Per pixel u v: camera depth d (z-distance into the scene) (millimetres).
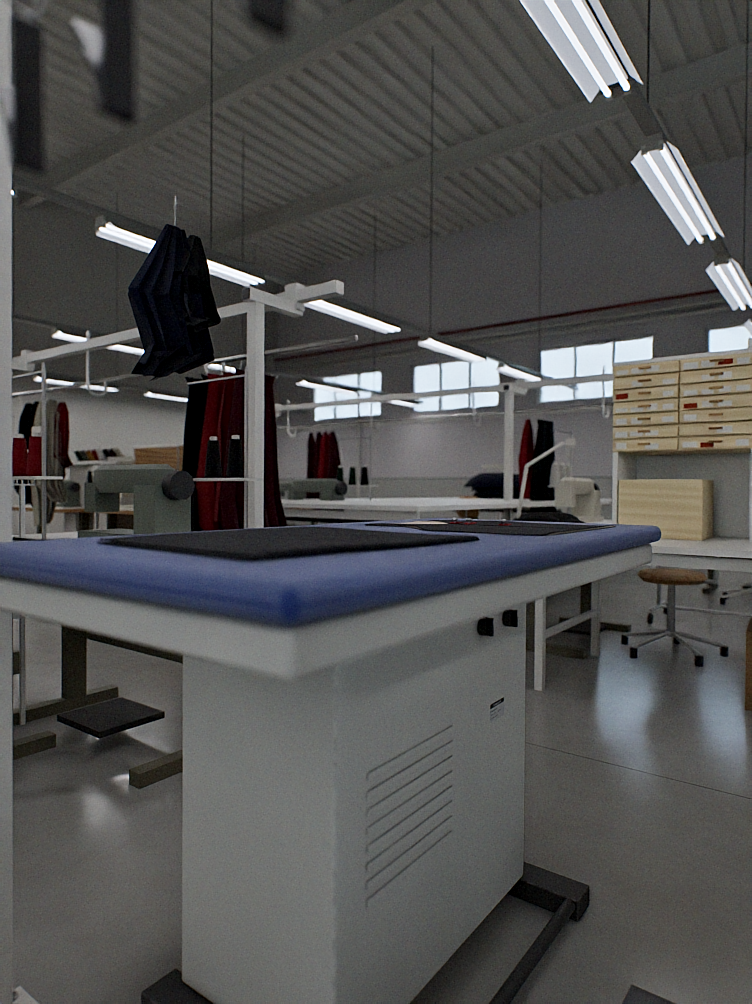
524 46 8273
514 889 1592
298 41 8028
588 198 12503
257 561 790
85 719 2530
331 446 7594
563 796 2123
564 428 12819
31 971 1338
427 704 1226
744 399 3130
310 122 10142
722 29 7991
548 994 1287
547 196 12525
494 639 1448
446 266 14364
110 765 2336
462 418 14091
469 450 14065
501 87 9116
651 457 3768
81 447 13118
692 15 7715
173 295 1684
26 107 496
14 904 1553
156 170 11562
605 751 2494
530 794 2136
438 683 1257
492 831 1454
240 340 16424
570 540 1202
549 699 3113
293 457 17144
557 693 3207
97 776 2246
